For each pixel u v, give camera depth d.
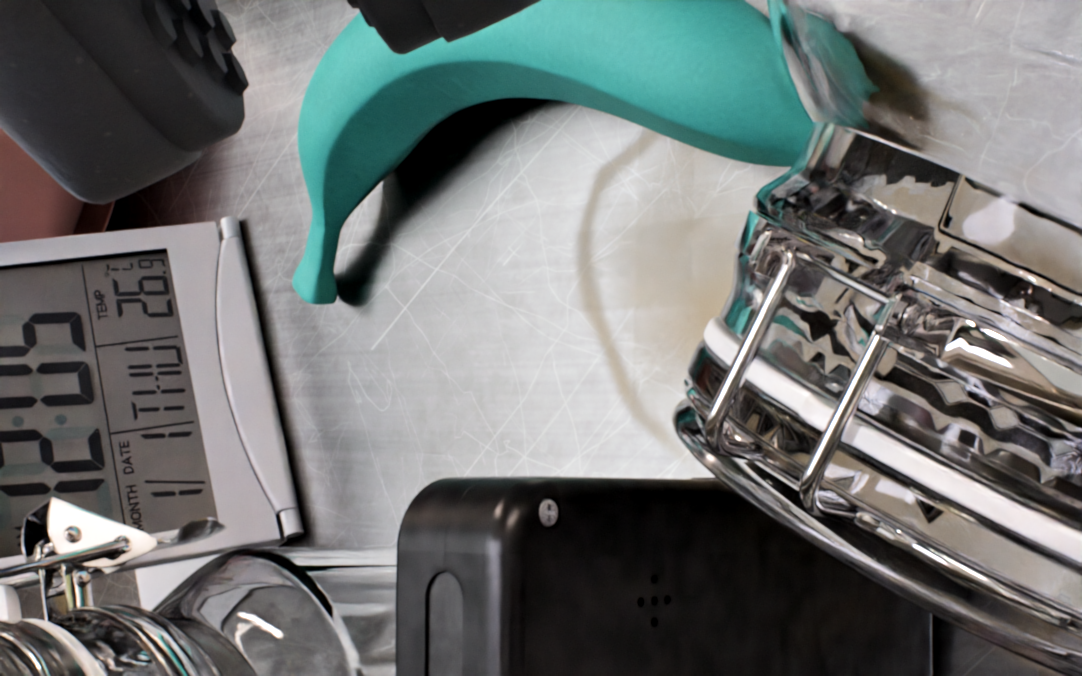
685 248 0.334
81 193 0.089
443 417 0.389
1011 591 0.163
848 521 0.168
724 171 0.329
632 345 0.344
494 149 0.383
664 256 0.339
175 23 0.086
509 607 0.199
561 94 0.337
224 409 0.437
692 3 0.300
